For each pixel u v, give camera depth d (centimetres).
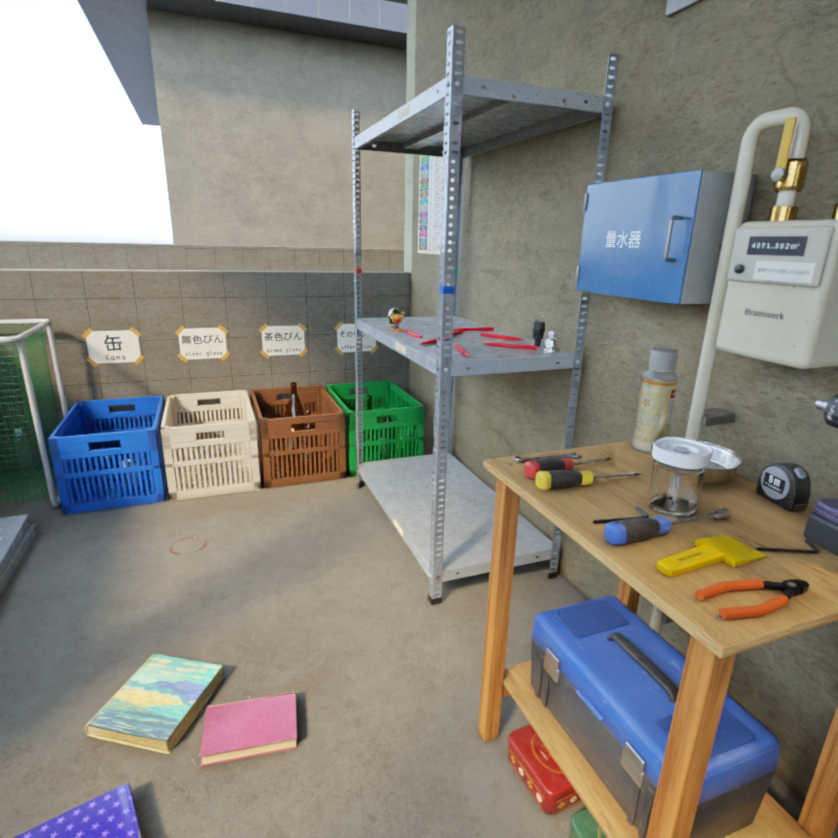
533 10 173.8
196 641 152.1
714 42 115.8
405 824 105.7
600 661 100.6
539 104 134.1
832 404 75.6
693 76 121.3
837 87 94.7
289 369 290.5
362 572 185.9
